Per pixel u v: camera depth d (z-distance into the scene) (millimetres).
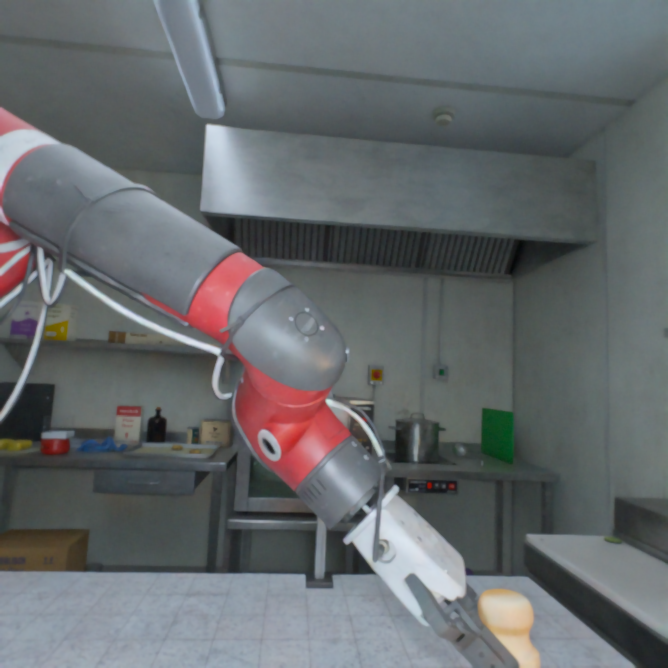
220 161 2010
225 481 2759
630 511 1295
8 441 2211
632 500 1328
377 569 404
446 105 2089
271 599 905
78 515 2672
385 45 1738
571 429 2328
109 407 2746
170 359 2804
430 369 2939
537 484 2620
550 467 2498
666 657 814
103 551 2665
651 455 1800
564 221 2124
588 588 1034
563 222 2123
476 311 3003
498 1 1518
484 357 2978
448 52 1759
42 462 2046
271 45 1766
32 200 363
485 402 2949
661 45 1674
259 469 2622
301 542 2766
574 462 2288
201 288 357
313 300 2917
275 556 2745
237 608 863
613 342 2053
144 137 2499
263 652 728
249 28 1686
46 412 2517
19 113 2321
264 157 2029
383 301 2956
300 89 2024
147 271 357
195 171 2884
